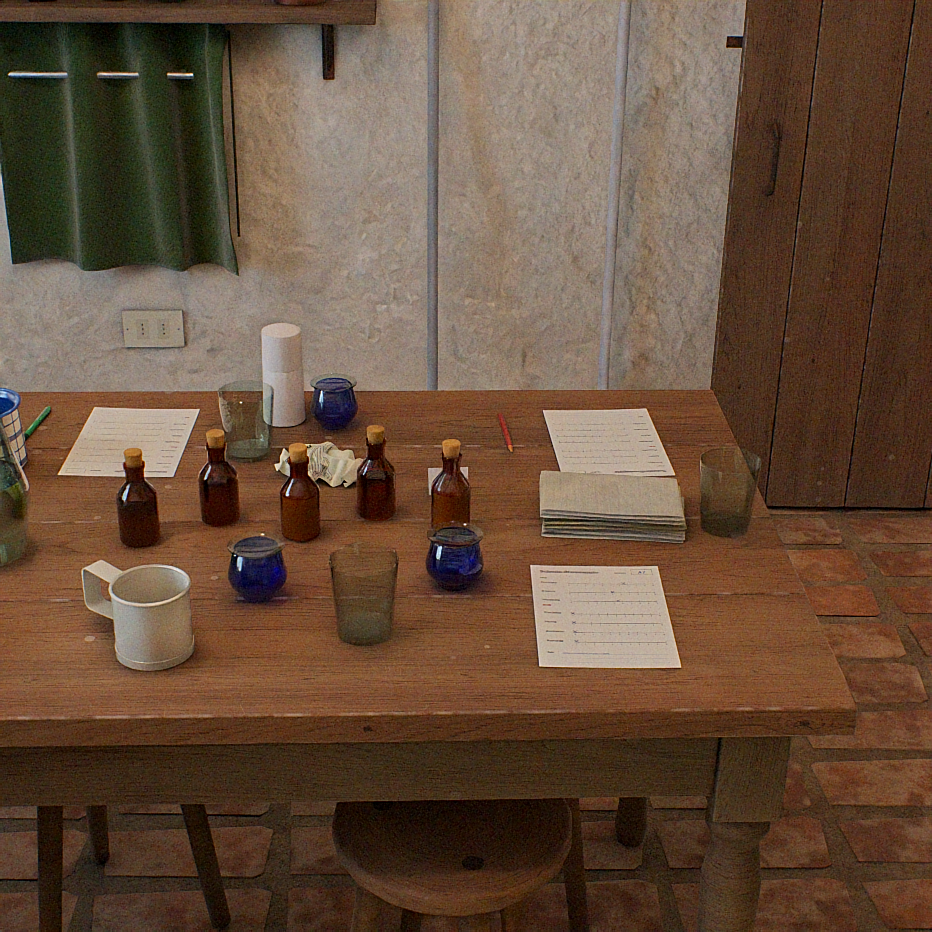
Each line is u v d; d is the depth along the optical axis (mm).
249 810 2579
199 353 3468
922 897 2417
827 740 2779
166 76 3121
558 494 1897
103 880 2426
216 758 1624
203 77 3161
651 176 3333
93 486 1966
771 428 3463
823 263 3292
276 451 2065
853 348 3379
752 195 3224
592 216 3367
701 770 1659
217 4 3014
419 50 3192
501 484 1989
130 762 1621
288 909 2373
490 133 3276
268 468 2019
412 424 2147
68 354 3456
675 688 1584
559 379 3536
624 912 2376
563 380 3537
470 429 2136
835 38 3083
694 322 3488
